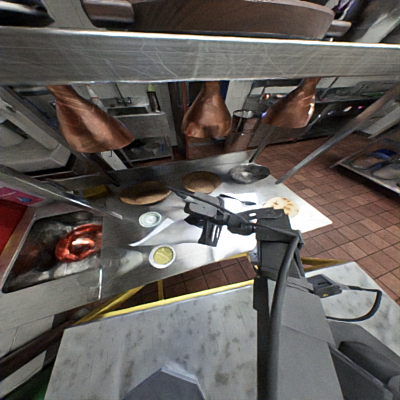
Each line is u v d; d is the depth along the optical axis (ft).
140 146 7.095
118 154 6.502
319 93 6.835
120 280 1.152
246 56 0.403
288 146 8.519
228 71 0.427
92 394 0.726
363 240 4.180
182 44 0.342
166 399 0.703
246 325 0.918
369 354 0.752
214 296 1.027
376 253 3.905
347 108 6.751
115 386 0.744
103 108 4.805
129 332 0.889
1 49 0.277
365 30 0.578
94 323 0.917
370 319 0.946
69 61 0.317
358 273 1.147
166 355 0.823
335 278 1.119
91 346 0.845
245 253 3.476
